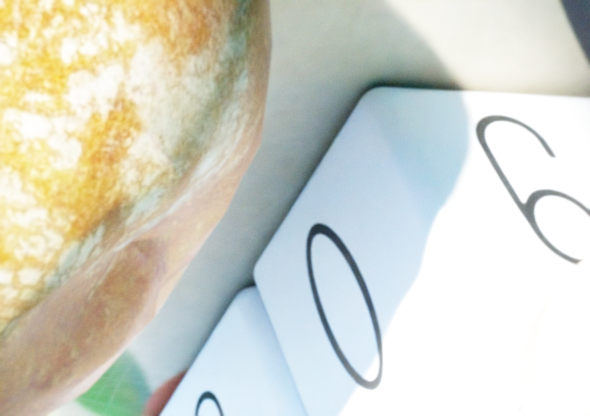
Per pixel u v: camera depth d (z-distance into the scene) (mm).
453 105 248
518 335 220
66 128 147
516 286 224
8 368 164
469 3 238
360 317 244
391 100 243
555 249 233
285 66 236
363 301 243
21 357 165
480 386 213
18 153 146
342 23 232
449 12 238
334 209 251
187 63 155
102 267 170
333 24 232
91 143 150
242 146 175
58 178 149
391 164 237
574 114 259
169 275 193
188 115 158
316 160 258
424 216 230
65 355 175
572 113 259
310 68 238
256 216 265
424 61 246
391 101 242
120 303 179
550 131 253
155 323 282
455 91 252
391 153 237
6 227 148
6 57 143
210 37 158
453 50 246
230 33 162
